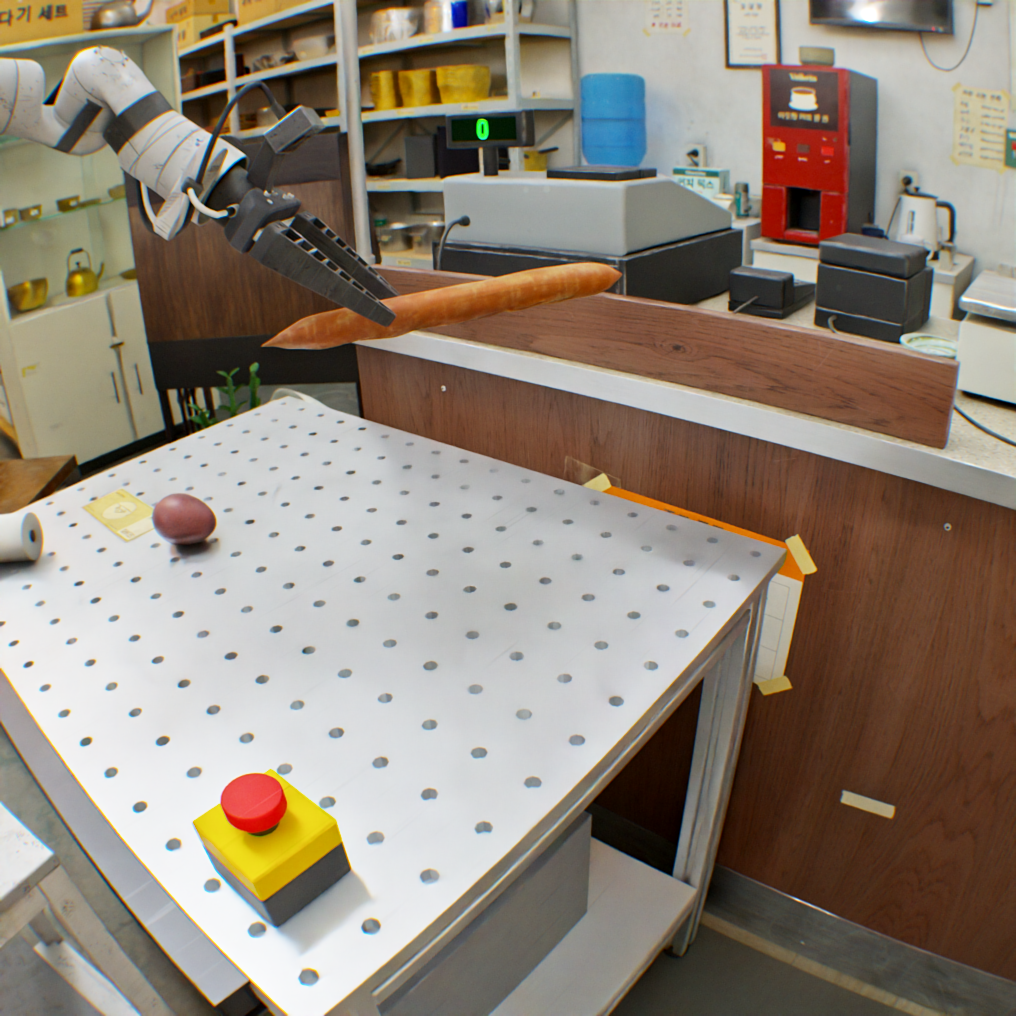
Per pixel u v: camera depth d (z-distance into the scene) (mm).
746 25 2639
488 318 1011
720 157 2968
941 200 2453
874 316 1012
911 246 1017
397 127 4020
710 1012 1007
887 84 2401
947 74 2234
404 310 660
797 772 953
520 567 786
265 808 410
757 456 837
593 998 850
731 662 821
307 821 432
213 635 691
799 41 2543
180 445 1110
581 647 667
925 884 867
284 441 1102
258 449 1081
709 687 854
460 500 919
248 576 783
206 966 382
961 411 767
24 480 1858
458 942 720
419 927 418
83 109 556
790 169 2324
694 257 1150
